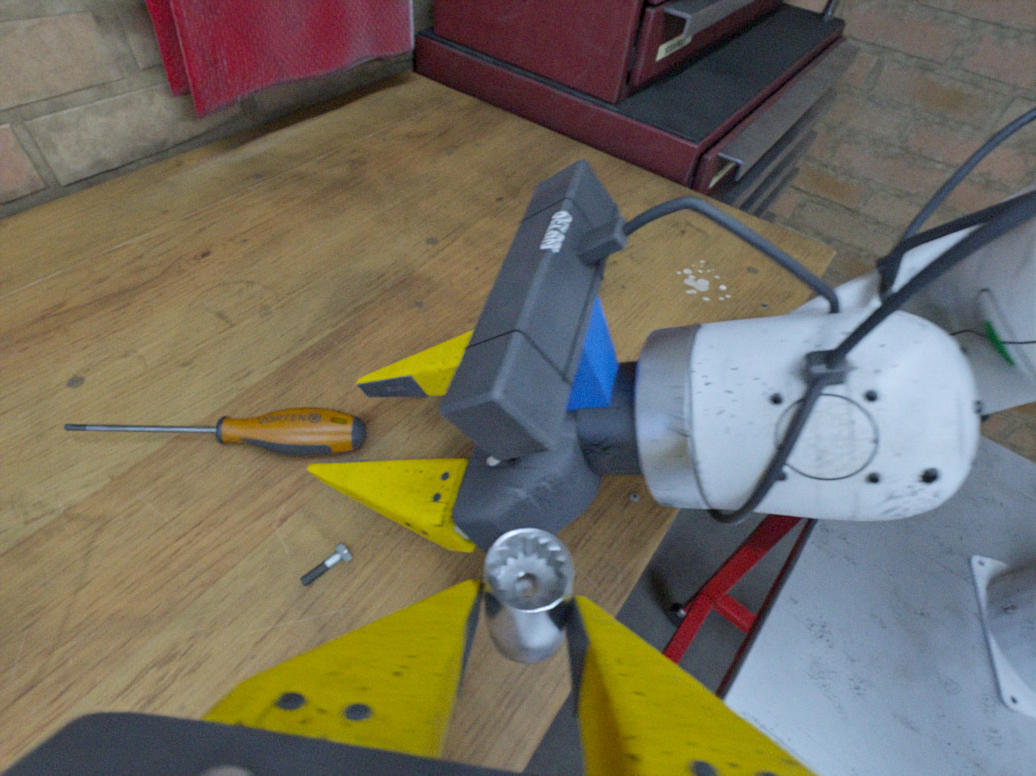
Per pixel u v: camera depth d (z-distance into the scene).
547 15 0.665
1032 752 0.406
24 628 0.303
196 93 0.528
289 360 0.441
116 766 0.065
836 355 0.166
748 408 0.189
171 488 0.363
